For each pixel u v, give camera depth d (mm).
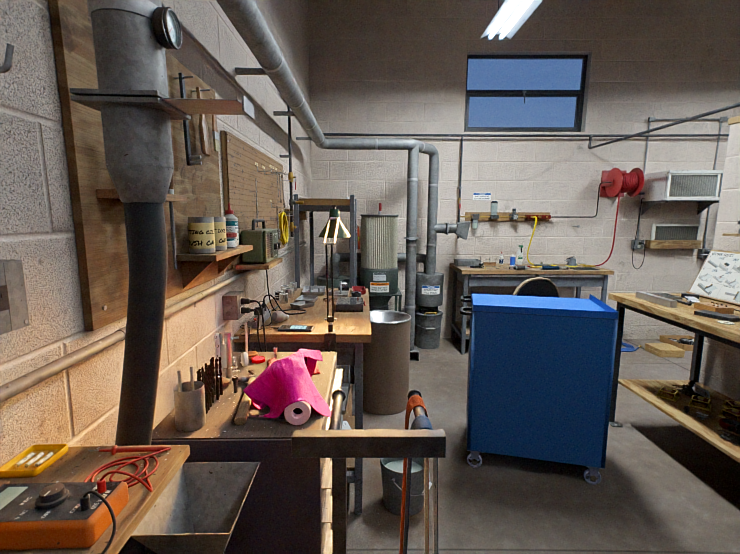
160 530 858
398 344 2961
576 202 4676
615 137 4577
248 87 2109
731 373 2712
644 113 4544
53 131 793
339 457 741
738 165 2670
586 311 2133
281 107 2949
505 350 2249
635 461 2494
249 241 1833
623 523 1998
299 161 3770
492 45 4418
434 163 4192
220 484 986
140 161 687
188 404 1089
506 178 4626
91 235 869
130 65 665
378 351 2950
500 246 4739
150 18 676
